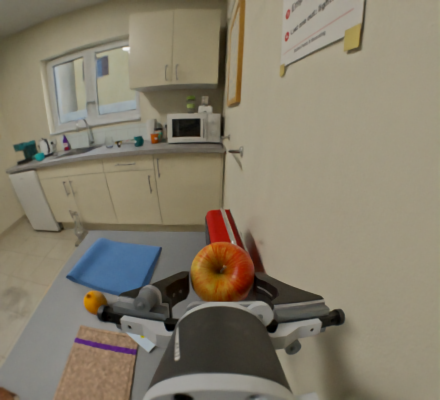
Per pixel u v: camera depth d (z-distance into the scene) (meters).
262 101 0.388
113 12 0.929
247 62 0.502
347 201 0.146
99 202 1.491
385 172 0.098
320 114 0.175
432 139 0.057
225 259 0.175
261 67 0.365
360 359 0.096
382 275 0.098
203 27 0.967
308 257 0.217
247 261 0.174
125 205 1.535
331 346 0.140
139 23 0.877
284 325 0.092
